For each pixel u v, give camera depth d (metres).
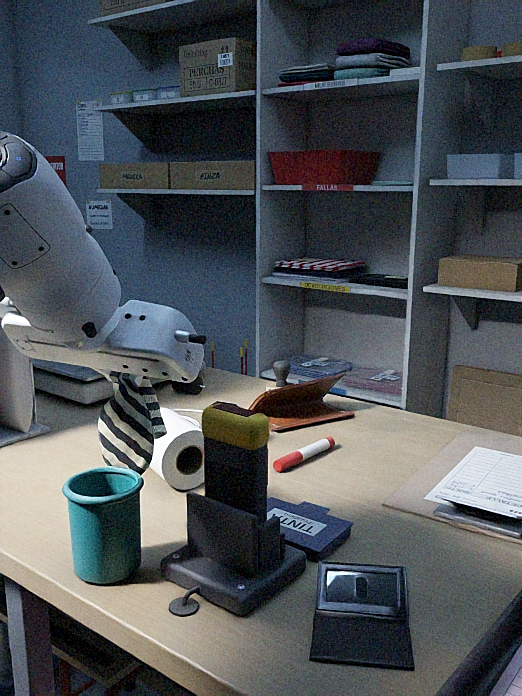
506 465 0.944
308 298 2.877
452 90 2.248
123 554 0.663
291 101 2.618
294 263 2.587
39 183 0.482
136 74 3.275
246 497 0.640
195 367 0.661
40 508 0.823
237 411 0.641
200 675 0.554
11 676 1.574
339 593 0.637
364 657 0.561
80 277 0.553
